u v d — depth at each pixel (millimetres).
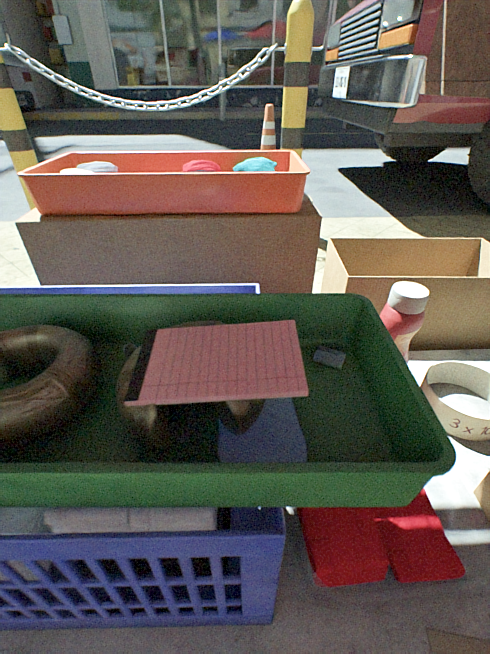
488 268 762
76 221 535
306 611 342
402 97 1480
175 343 272
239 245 571
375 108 1765
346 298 341
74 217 542
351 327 355
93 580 264
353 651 318
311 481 200
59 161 618
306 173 509
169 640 325
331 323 357
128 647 321
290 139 1448
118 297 340
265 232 561
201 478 198
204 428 279
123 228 545
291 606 345
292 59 1293
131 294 344
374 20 1740
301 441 264
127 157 668
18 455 259
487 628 331
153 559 235
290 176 512
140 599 285
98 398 306
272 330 275
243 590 273
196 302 343
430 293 650
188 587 269
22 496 214
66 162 642
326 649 319
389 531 386
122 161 672
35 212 564
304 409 295
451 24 327
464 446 496
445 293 649
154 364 256
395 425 257
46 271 580
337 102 2392
